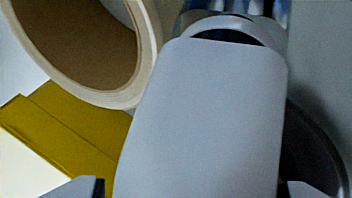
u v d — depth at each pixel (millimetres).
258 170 143
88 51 333
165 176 138
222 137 148
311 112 304
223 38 185
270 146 150
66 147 366
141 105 161
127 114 389
